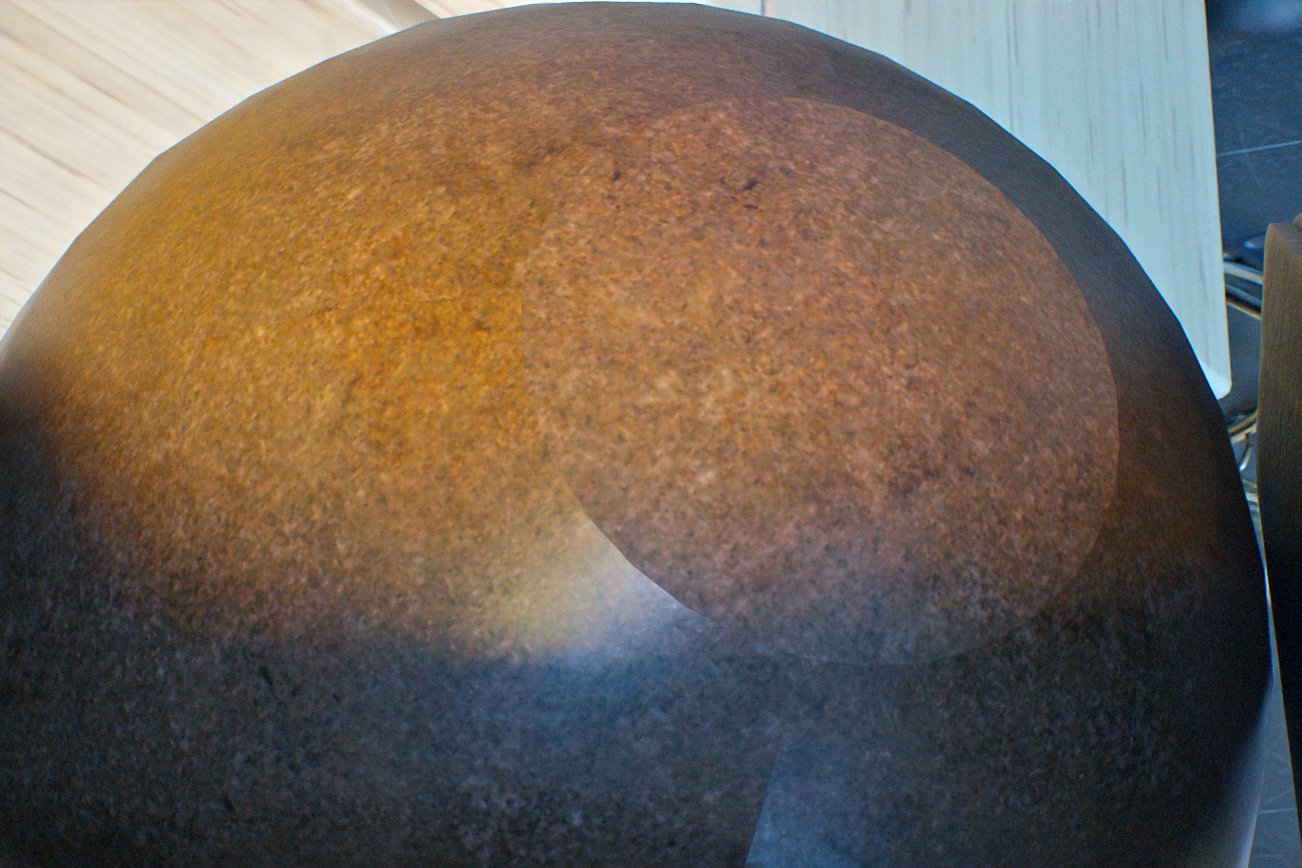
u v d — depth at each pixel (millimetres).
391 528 127
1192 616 136
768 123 135
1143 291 143
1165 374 140
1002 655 129
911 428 128
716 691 125
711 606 125
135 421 135
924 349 130
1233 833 144
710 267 129
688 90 136
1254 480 465
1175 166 334
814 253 130
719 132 134
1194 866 140
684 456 126
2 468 141
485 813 126
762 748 126
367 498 128
